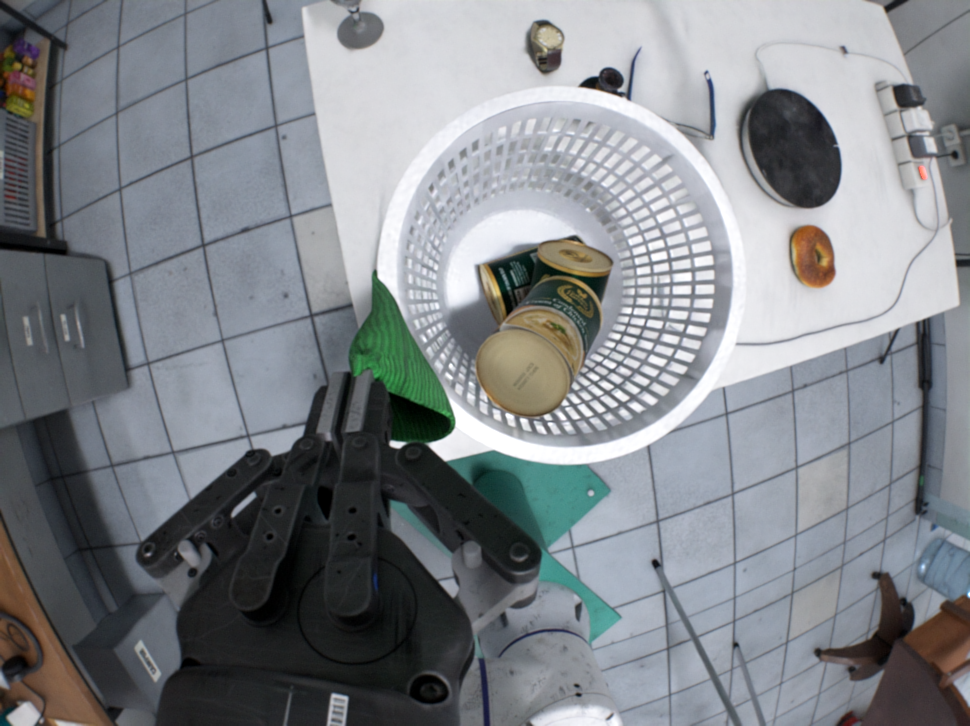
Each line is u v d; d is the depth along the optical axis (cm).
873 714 122.7
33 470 119.8
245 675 7.0
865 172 64.6
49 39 98.0
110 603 135.5
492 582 12.1
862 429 153.1
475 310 61.4
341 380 18.1
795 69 61.4
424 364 22.5
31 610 59.5
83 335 102.7
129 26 112.4
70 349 96.3
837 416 150.9
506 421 39.3
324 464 15.1
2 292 72.0
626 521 146.9
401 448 15.1
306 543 12.3
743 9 59.5
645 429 36.9
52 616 105.4
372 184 58.8
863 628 168.9
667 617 153.5
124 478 131.3
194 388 130.6
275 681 7.0
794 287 65.4
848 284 66.4
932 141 57.2
